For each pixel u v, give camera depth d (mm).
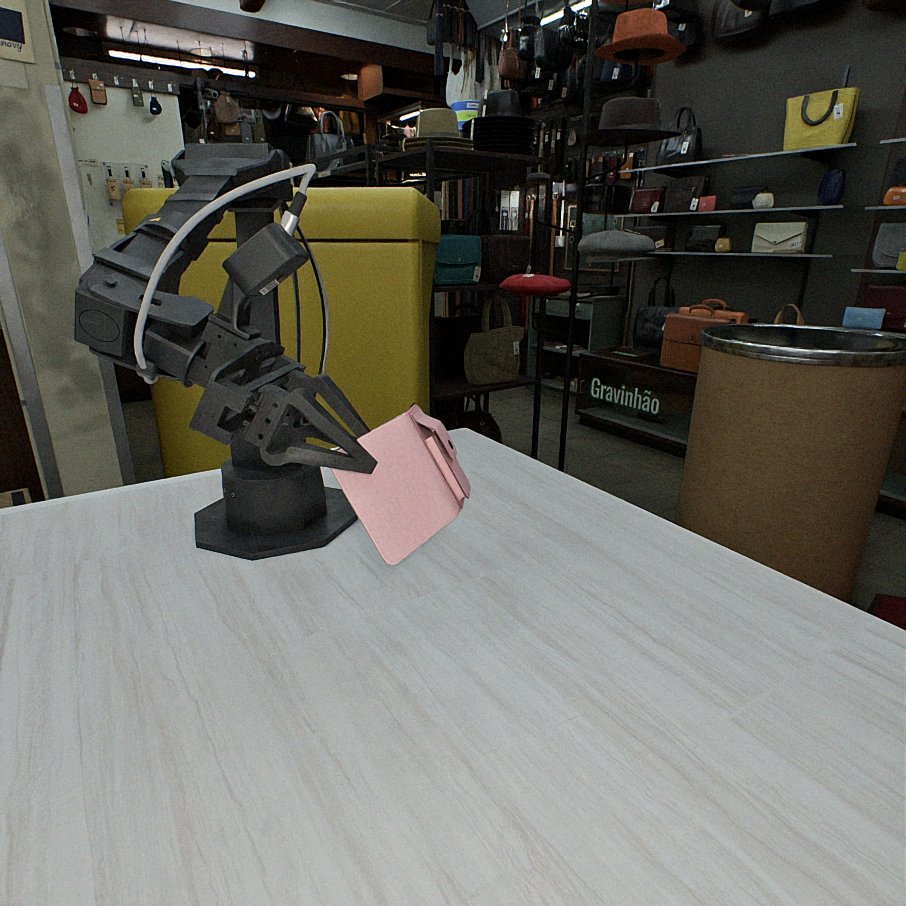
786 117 2817
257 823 376
